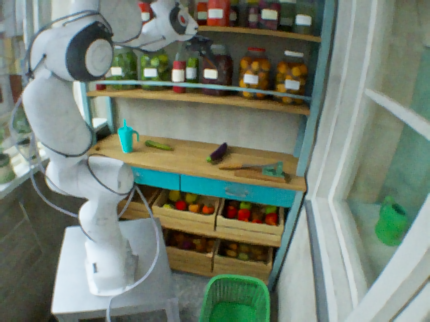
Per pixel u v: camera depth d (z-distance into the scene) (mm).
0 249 877
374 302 374
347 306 538
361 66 704
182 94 1153
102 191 571
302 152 1126
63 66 373
